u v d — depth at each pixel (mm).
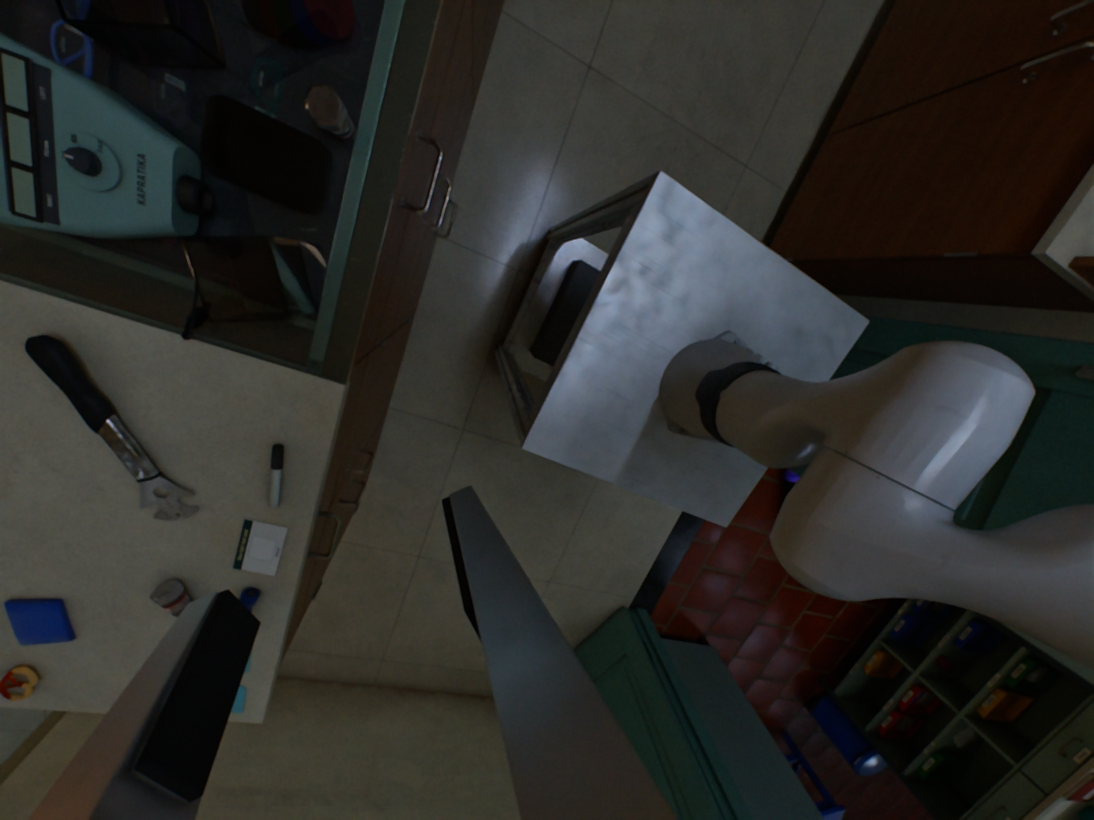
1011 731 1988
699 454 735
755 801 1443
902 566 326
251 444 538
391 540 1644
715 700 1812
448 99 703
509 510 1696
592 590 1947
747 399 493
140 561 569
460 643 1916
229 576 602
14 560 537
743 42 1237
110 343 468
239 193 603
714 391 546
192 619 74
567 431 669
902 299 1217
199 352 488
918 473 325
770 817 1410
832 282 1328
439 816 1559
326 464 569
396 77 436
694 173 1348
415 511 1616
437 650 1905
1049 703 1938
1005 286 886
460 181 1233
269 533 587
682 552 1965
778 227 1467
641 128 1271
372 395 907
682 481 751
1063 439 721
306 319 663
